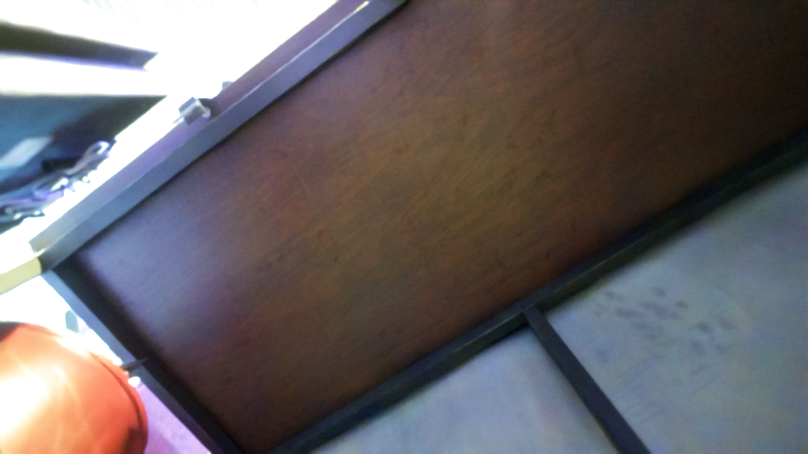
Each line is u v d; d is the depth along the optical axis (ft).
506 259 2.786
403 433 2.799
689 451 1.718
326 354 2.935
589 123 2.473
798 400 1.639
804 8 2.344
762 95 2.523
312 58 2.045
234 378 2.929
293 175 2.400
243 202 2.431
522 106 2.388
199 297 2.646
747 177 2.587
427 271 2.756
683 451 1.731
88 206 2.342
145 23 6.092
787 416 1.618
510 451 2.209
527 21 2.210
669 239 2.806
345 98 2.264
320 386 3.044
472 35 2.208
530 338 2.821
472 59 2.256
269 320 2.771
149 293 2.596
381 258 2.679
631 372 2.167
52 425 1.183
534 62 2.298
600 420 1.858
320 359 2.946
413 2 2.115
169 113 6.610
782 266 2.151
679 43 2.344
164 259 2.518
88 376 1.353
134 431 1.494
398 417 2.961
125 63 1.599
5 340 1.270
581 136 2.500
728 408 1.762
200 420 2.931
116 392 1.420
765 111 2.567
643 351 2.227
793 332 1.857
